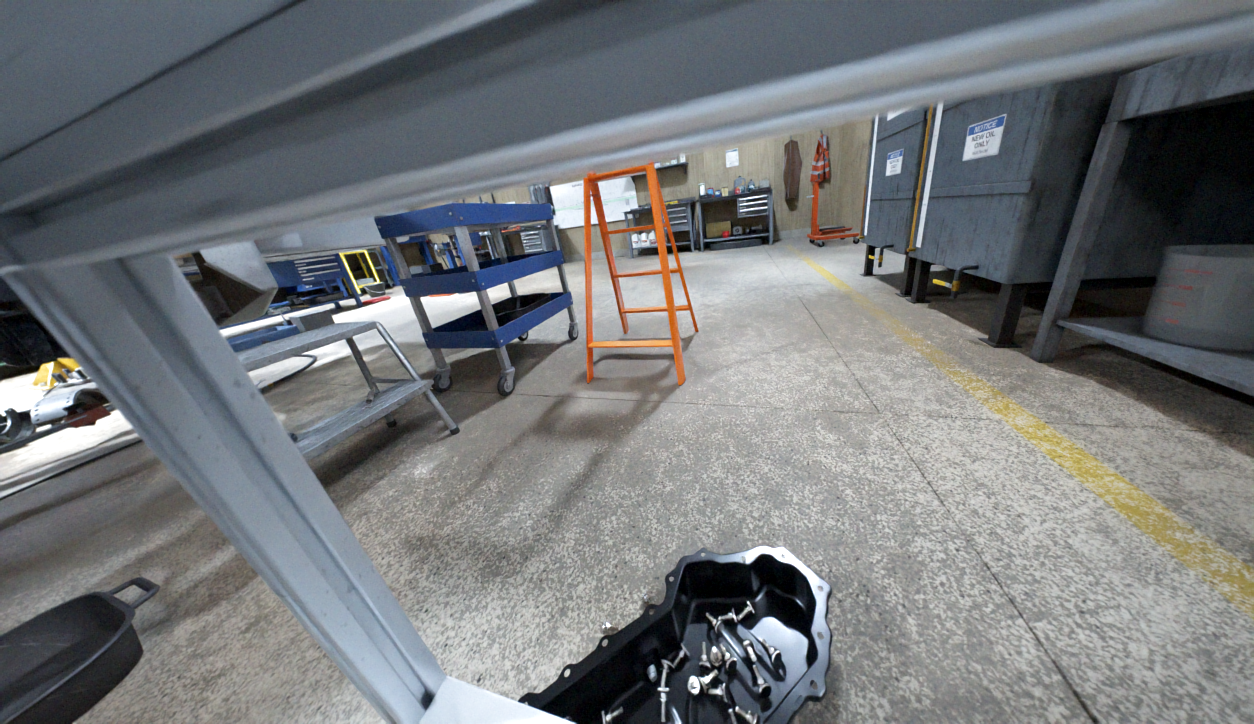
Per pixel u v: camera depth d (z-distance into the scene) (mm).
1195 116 880
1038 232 1063
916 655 462
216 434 202
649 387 1299
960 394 995
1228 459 677
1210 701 390
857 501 702
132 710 526
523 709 313
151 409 179
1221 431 744
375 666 281
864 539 624
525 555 688
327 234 1739
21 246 144
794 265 3232
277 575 230
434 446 1113
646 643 477
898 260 2820
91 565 823
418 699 325
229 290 1338
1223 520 571
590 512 769
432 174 78
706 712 435
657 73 57
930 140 1537
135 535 903
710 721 427
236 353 873
